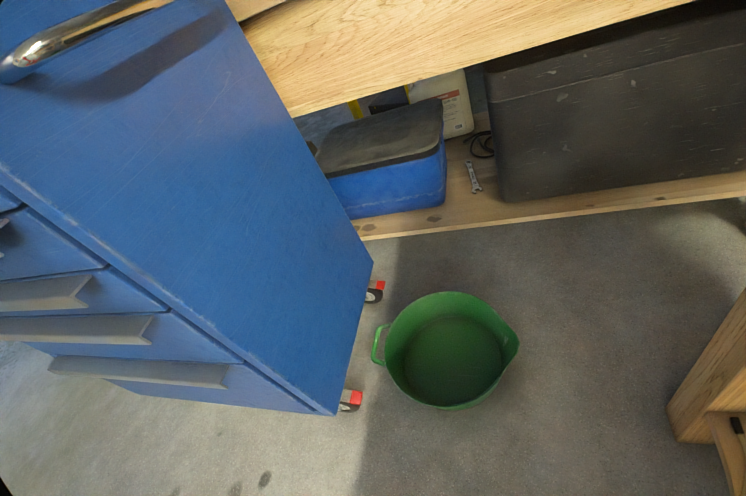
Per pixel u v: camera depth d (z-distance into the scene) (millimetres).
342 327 808
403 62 650
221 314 487
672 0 510
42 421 1254
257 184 587
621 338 760
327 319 751
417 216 1024
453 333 910
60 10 339
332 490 756
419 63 646
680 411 578
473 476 683
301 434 870
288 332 622
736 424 463
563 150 780
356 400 789
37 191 309
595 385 716
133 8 346
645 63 623
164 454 972
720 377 443
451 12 575
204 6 518
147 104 417
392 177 949
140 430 1063
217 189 505
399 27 607
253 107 598
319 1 599
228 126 538
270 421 926
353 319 865
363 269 954
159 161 424
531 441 689
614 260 893
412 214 1039
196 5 504
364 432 818
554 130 749
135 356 648
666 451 608
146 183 405
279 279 615
